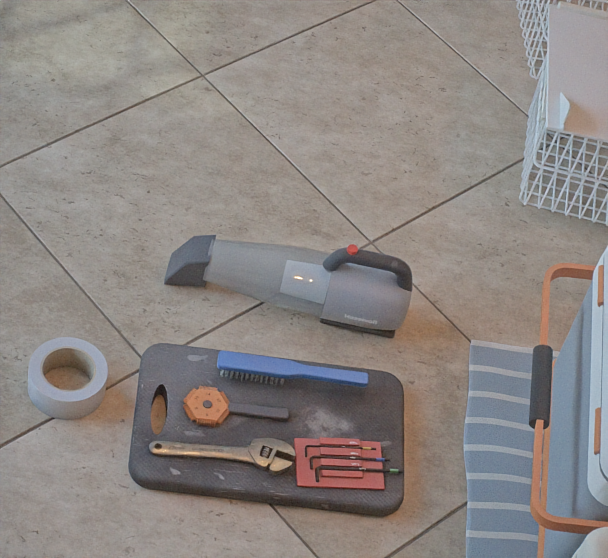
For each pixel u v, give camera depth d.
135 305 2.414
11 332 2.341
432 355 2.452
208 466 2.219
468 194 2.688
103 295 2.416
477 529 2.255
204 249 2.409
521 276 2.590
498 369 2.450
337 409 2.321
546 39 2.808
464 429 2.368
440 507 2.275
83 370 2.314
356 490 2.236
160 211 2.544
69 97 2.673
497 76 2.897
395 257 2.368
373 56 2.871
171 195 2.570
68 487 2.189
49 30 2.770
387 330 2.450
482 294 2.550
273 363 2.309
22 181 2.534
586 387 2.150
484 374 2.439
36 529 2.138
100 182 2.562
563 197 2.725
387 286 2.389
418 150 2.735
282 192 2.617
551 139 2.813
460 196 2.682
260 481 2.218
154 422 2.284
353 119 2.756
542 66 2.757
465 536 2.251
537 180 2.740
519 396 2.425
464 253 2.600
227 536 2.184
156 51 2.781
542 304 2.257
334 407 2.322
